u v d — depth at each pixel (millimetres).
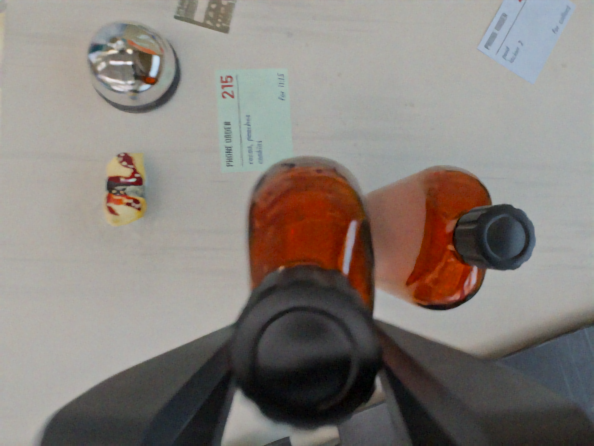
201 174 372
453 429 74
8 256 354
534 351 367
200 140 374
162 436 72
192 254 368
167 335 363
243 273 372
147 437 66
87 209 362
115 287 361
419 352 97
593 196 408
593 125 411
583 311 401
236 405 366
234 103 377
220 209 373
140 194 340
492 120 401
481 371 83
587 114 411
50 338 354
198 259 369
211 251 370
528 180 402
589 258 404
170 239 367
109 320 359
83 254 360
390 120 392
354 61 391
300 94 384
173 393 77
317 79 387
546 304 398
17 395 349
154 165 369
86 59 335
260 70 380
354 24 393
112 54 320
